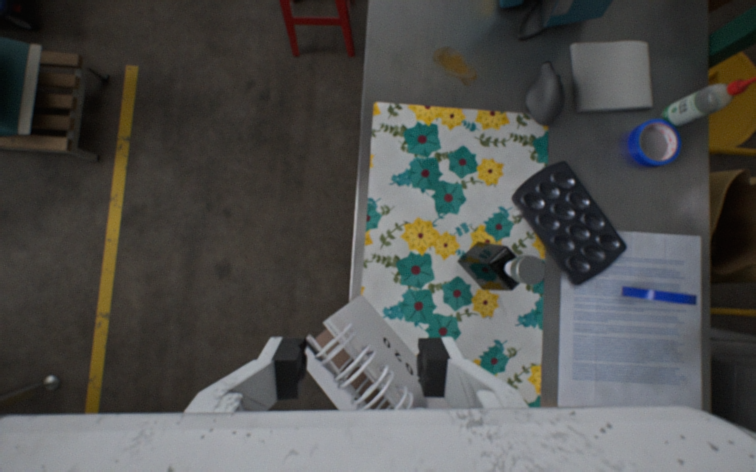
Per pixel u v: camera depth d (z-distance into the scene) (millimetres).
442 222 554
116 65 1413
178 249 1370
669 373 551
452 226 555
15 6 1280
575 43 578
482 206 559
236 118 1415
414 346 539
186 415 67
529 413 70
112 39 1420
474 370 97
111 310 1345
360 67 1449
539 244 558
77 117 1271
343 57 1450
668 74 587
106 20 1424
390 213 552
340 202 1407
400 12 577
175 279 1362
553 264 557
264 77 1431
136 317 1346
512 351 544
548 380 544
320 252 1390
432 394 107
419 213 554
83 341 1333
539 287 553
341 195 1409
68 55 1257
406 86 569
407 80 570
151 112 1404
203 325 1353
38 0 1420
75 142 1269
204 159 1399
